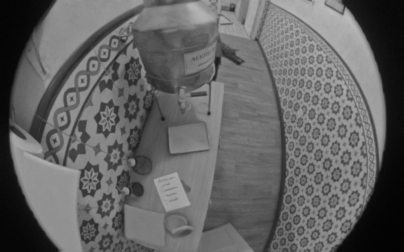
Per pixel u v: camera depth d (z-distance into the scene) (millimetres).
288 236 511
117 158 367
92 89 219
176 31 182
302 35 755
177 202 407
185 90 343
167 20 168
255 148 1252
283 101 1352
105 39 200
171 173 459
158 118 562
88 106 216
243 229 859
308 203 531
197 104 593
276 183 1066
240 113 1436
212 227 893
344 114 376
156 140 516
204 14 182
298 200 673
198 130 535
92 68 198
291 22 876
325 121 597
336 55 358
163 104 594
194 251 299
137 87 441
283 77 1348
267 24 1645
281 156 1200
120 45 268
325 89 589
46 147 89
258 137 1307
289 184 906
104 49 213
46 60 58
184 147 503
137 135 508
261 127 1360
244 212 953
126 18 233
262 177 1110
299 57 926
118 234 286
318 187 502
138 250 414
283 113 1334
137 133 506
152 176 450
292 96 1143
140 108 501
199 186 438
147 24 172
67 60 112
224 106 1474
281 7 958
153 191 422
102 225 214
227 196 1042
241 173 1141
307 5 409
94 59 193
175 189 430
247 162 1189
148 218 362
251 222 891
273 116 1428
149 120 557
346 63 270
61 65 103
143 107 527
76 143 183
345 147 336
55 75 95
